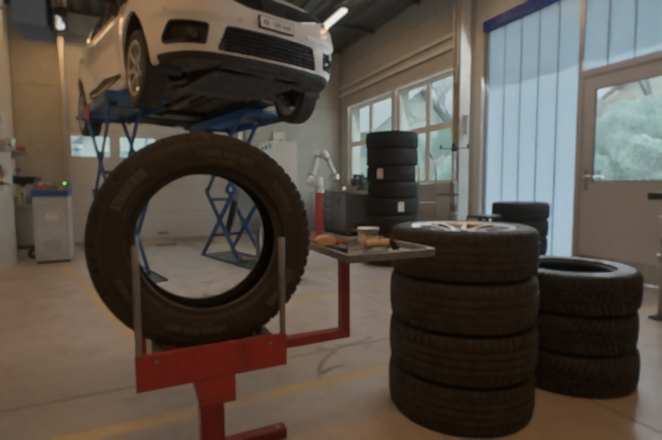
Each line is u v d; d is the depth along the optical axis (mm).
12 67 6858
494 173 5576
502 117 5421
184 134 1142
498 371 1510
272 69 3369
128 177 1042
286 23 3321
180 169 1096
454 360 1527
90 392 1923
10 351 2415
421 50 6677
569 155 4604
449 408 1554
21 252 6221
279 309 1202
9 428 1636
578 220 4521
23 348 2459
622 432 1590
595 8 4288
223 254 5891
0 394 1908
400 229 1699
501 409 1534
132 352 2391
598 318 1823
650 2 3834
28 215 5636
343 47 9022
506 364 1515
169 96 4627
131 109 4309
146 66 3216
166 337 1109
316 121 9244
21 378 2069
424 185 6813
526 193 5130
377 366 2187
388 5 6956
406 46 7117
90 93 4982
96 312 3172
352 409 1764
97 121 5194
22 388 1964
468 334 1518
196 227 8122
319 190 7581
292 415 1720
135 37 3339
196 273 4616
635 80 3961
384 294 3667
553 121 4764
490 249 1483
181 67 3262
